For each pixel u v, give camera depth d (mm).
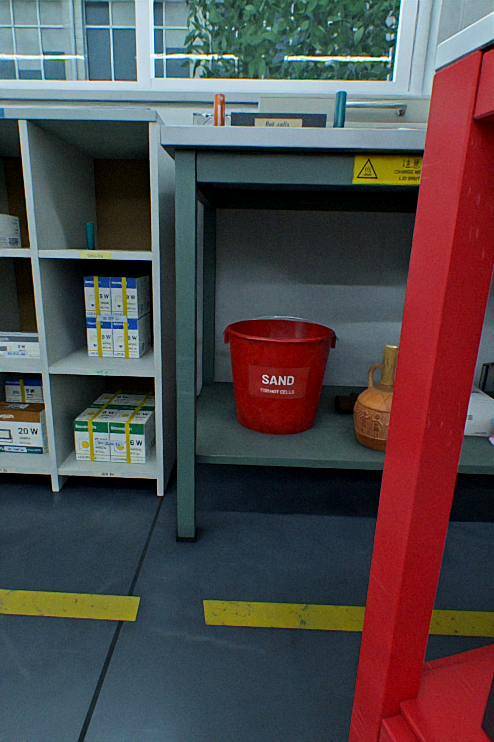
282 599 757
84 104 1211
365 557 865
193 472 856
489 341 1341
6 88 1266
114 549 870
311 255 1294
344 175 712
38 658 639
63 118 846
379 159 703
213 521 966
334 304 1329
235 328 1084
